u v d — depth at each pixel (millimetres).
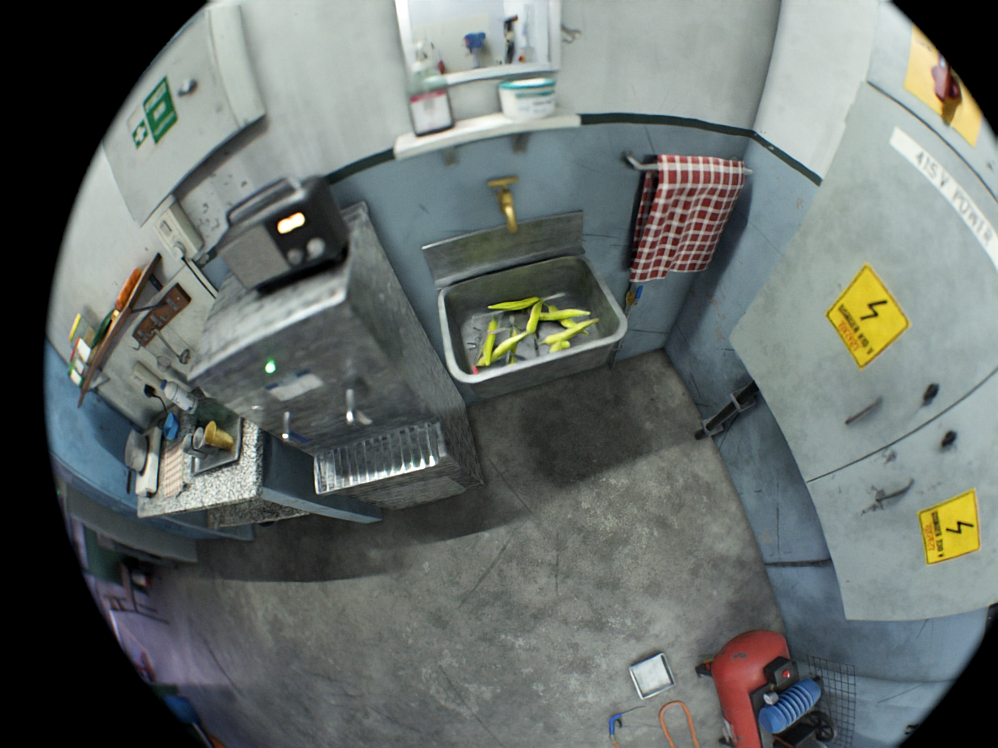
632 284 1122
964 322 164
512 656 1000
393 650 970
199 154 180
